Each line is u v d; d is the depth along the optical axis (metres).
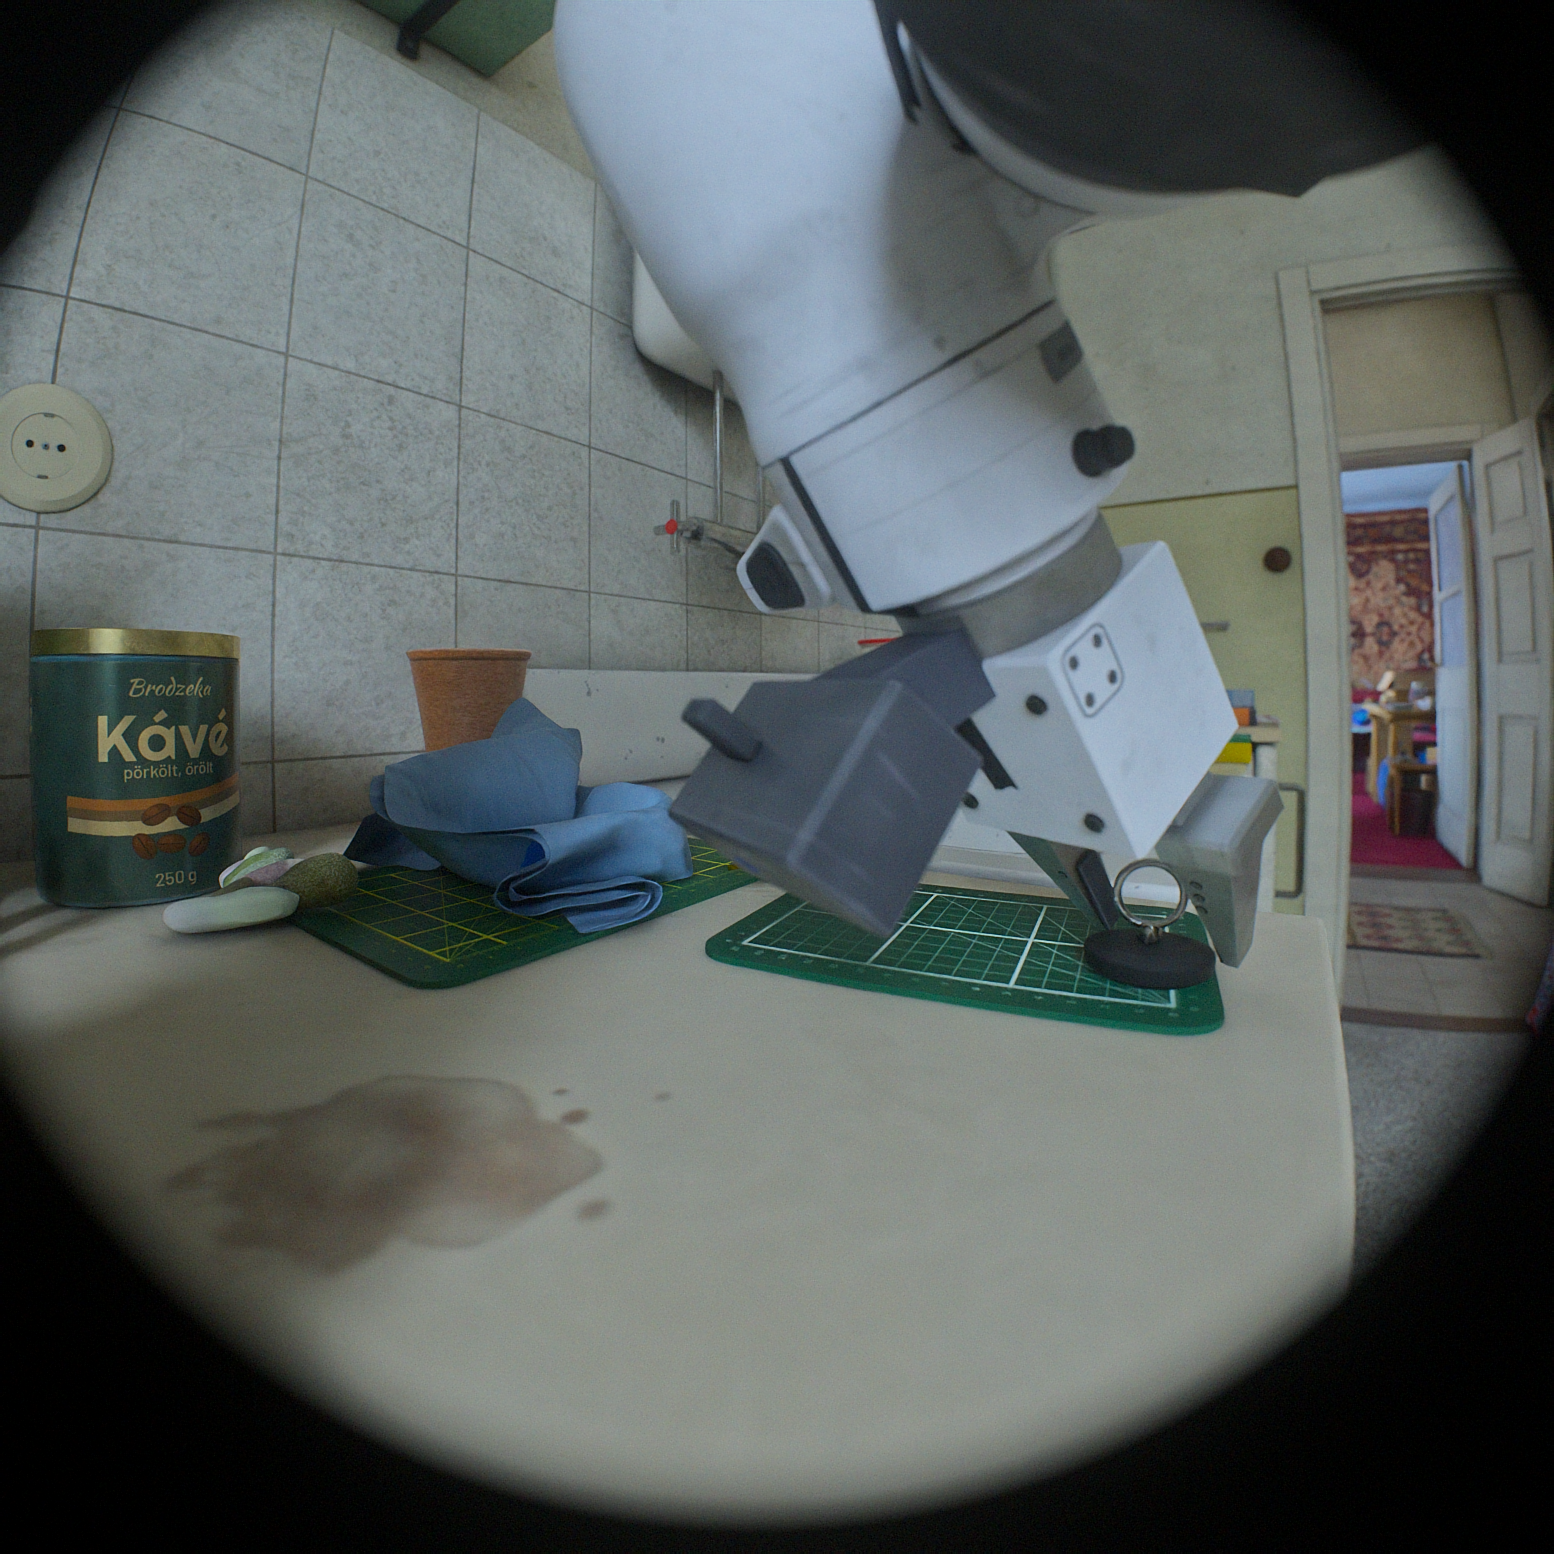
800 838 0.145
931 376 0.158
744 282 0.162
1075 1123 0.163
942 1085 0.184
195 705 0.340
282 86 0.498
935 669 0.187
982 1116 0.168
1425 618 8.094
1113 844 0.198
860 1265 0.121
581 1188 0.143
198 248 0.463
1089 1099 0.173
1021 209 0.160
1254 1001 0.221
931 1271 0.119
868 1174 0.148
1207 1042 0.197
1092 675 0.183
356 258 0.559
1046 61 0.078
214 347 0.477
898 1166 0.150
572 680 0.705
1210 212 2.087
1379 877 3.263
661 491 0.846
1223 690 0.211
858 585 0.192
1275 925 0.292
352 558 0.562
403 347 0.595
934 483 0.166
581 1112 0.172
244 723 0.496
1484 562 2.955
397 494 0.592
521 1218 0.133
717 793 0.183
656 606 0.836
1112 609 0.187
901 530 0.174
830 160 0.145
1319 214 1.906
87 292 0.407
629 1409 0.090
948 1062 0.196
